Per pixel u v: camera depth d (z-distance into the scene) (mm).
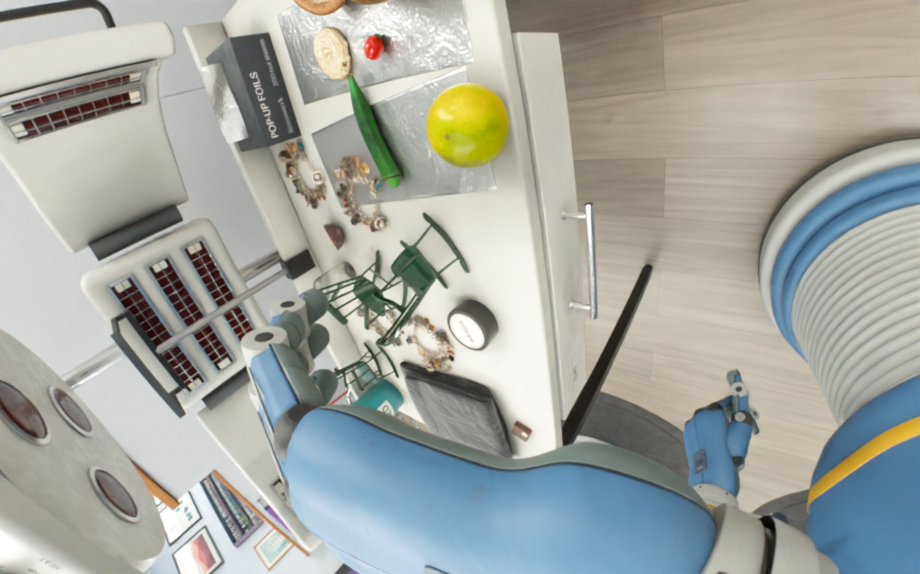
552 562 83
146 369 424
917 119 525
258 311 679
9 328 547
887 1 469
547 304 416
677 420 1353
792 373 962
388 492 108
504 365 505
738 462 514
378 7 314
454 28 284
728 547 79
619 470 94
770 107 694
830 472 396
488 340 451
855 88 573
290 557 3212
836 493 374
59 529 216
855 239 526
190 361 577
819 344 550
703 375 1176
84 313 656
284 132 483
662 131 875
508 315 443
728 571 73
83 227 438
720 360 1105
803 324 622
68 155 369
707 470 532
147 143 452
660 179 945
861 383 425
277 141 478
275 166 601
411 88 346
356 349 813
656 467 99
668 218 988
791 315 688
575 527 84
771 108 693
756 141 748
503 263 402
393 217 478
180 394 572
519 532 91
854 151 603
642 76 832
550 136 356
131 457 754
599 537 81
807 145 683
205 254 575
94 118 357
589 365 1502
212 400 631
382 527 108
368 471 112
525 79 304
